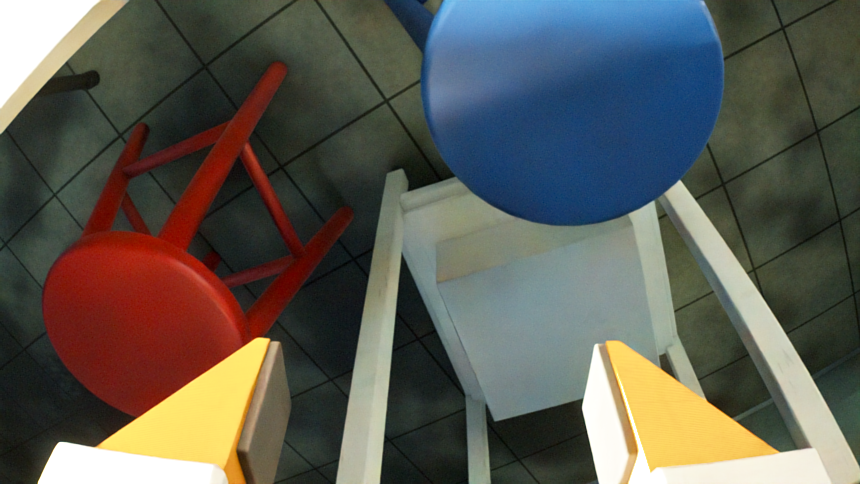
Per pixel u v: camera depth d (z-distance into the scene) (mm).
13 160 995
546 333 842
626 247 774
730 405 1256
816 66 886
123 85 931
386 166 998
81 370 650
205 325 610
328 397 1248
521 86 488
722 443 88
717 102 485
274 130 970
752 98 922
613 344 113
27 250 1092
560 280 799
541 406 910
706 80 477
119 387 661
